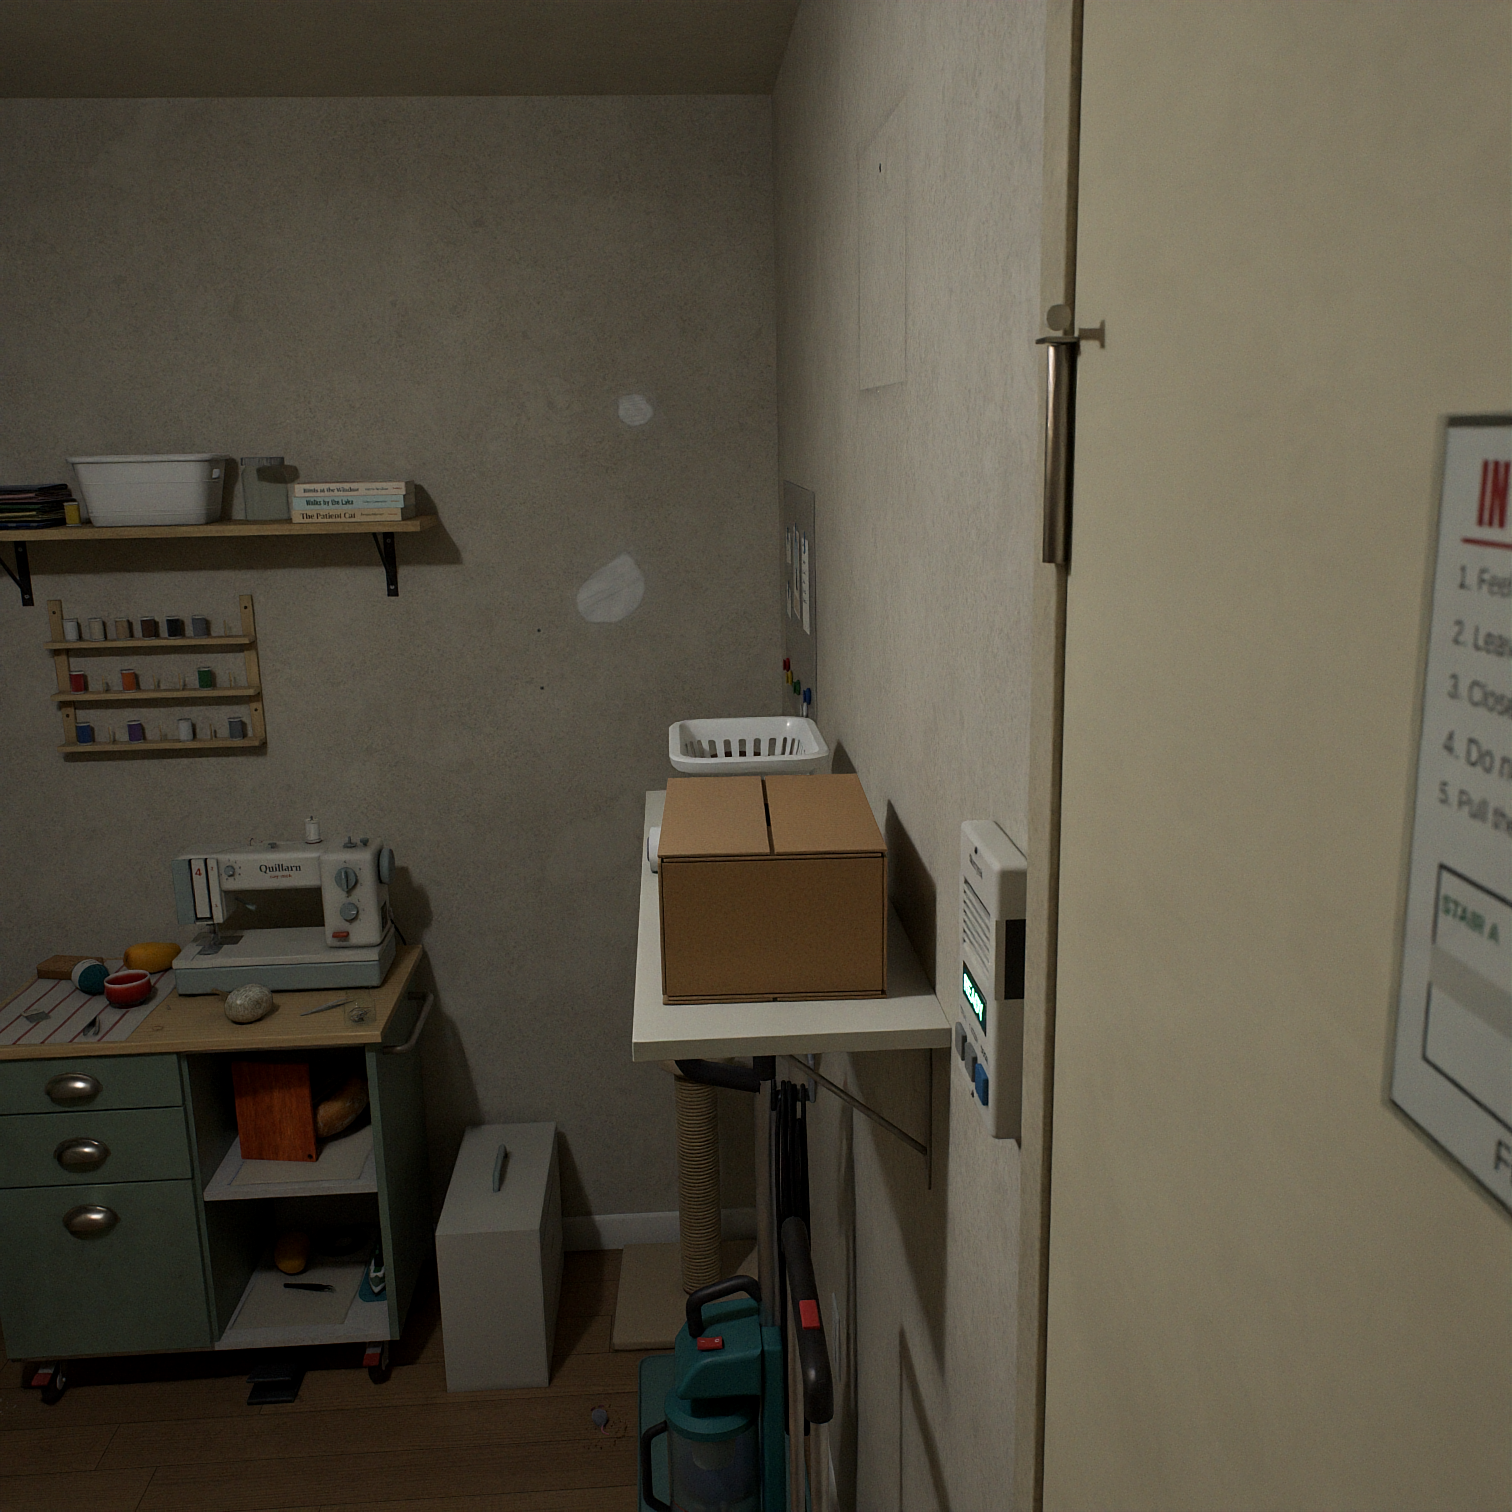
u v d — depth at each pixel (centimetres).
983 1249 111.9
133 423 282.7
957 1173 121.7
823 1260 251.5
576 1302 308.8
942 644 120.3
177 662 293.5
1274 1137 53.4
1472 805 39.1
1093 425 73.0
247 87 263.4
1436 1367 42.3
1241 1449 57.8
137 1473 260.8
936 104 115.0
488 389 285.6
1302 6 48.0
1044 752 82.5
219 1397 280.8
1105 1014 74.4
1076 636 77.3
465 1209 281.5
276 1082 277.7
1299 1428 52.1
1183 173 59.3
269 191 274.9
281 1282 296.3
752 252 283.0
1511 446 36.7
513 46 238.9
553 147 276.4
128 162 272.2
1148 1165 68.2
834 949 127.1
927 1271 139.2
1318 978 49.2
